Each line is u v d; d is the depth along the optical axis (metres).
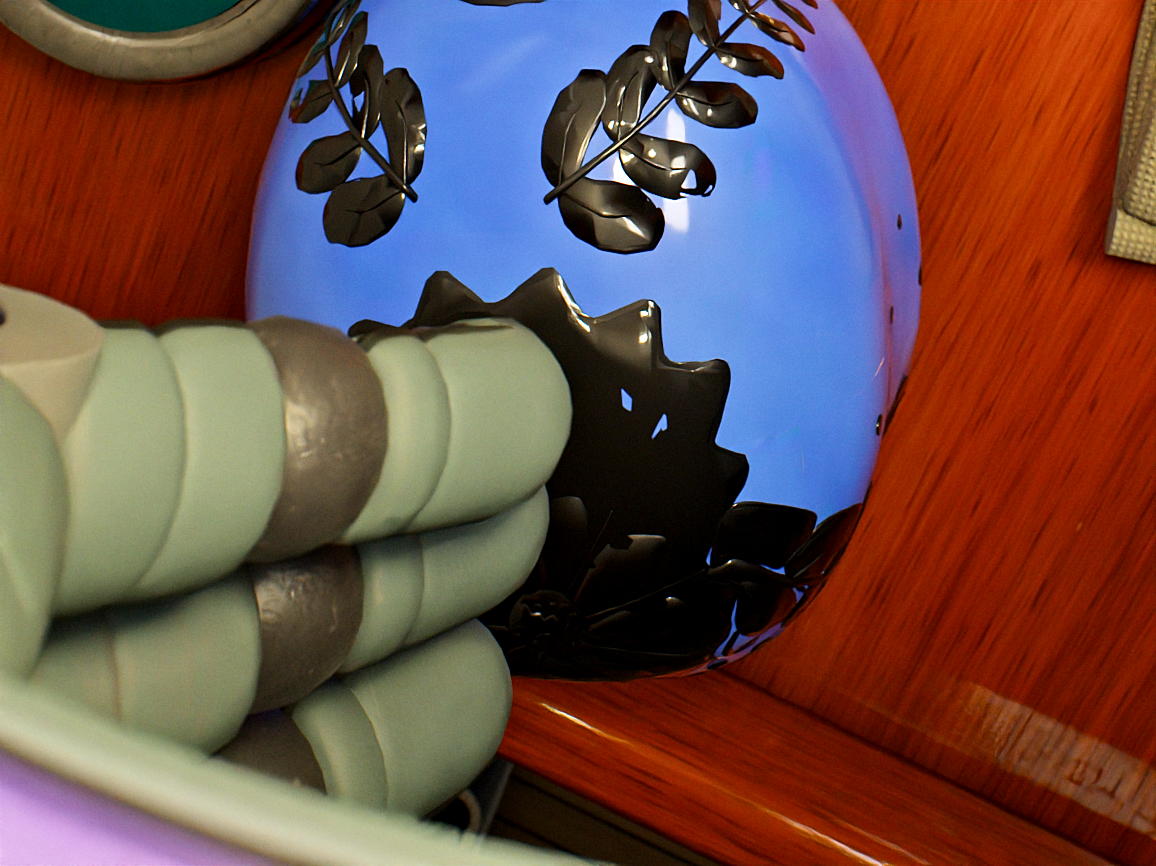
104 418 0.060
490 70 0.173
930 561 0.293
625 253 0.169
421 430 0.075
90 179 0.301
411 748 0.099
